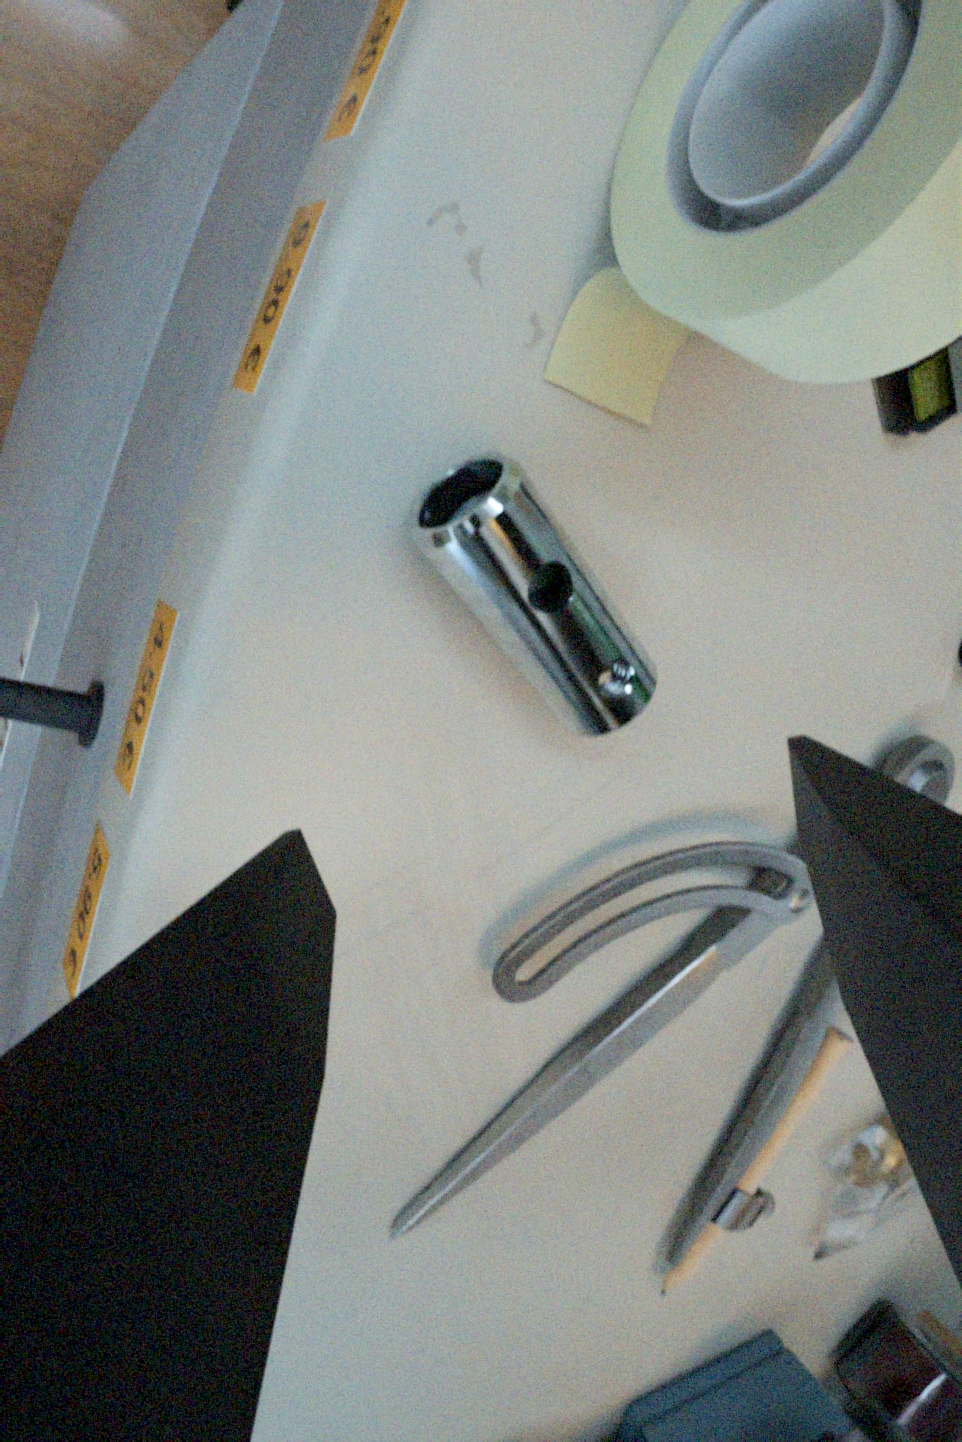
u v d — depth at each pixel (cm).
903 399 15.4
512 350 11.7
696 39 10.2
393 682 12.7
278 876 7.6
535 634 11.7
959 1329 43.7
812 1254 28.5
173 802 11.7
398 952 14.5
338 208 10.3
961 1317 43.5
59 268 72.9
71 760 23.6
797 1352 32.2
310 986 7.8
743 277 9.1
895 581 17.2
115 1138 5.2
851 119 8.1
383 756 13.0
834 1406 26.8
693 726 15.8
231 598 11.2
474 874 14.6
